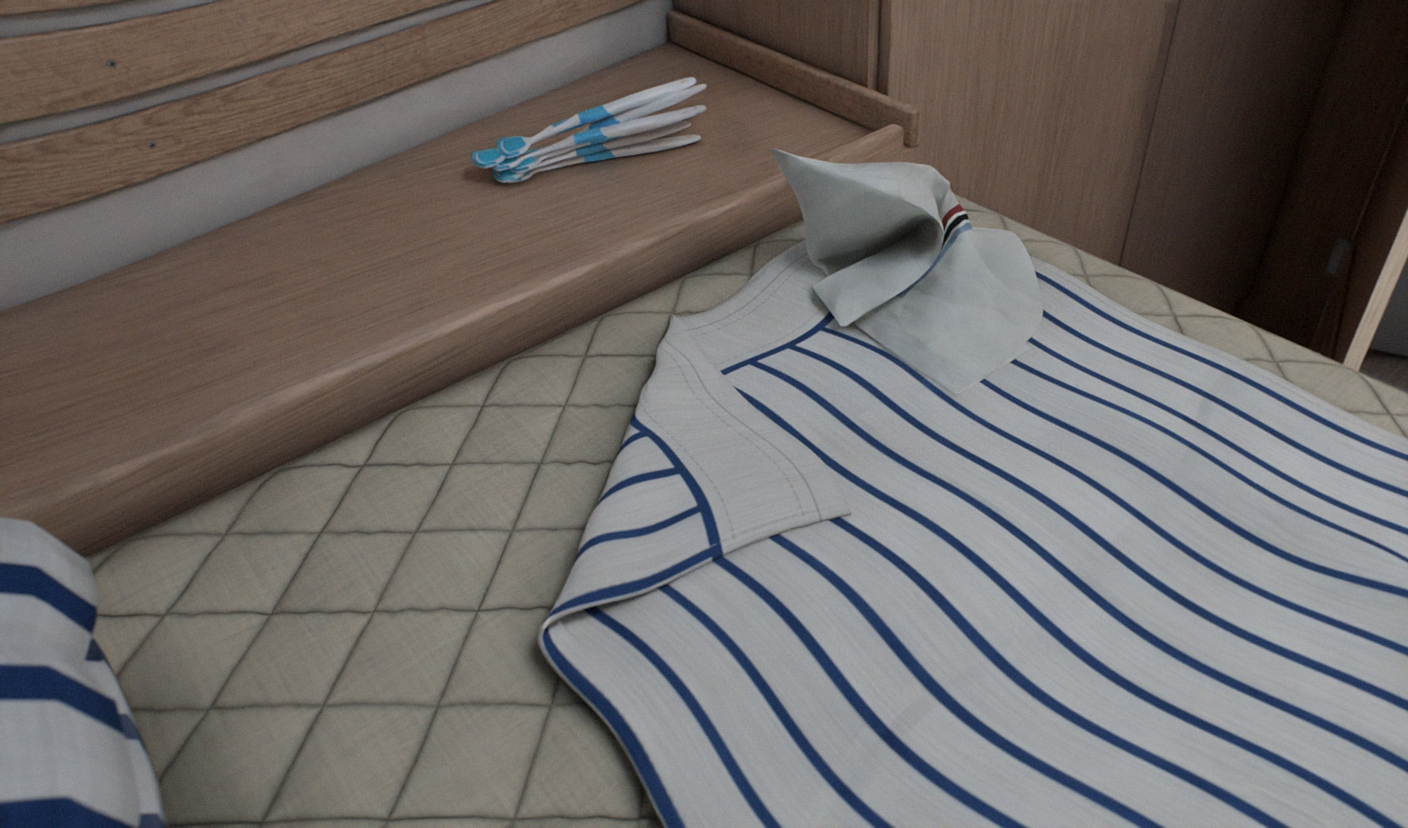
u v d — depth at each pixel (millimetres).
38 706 270
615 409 562
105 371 605
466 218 766
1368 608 438
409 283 688
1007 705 400
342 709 405
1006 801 367
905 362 588
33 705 270
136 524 503
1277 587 450
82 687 289
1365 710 399
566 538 480
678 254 698
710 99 967
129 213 700
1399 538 474
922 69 926
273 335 637
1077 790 371
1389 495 499
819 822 360
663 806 364
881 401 558
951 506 488
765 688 405
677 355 571
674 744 384
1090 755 382
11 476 531
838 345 603
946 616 435
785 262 682
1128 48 1160
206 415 571
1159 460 514
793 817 362
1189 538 474
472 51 885
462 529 487
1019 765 379
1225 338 619
